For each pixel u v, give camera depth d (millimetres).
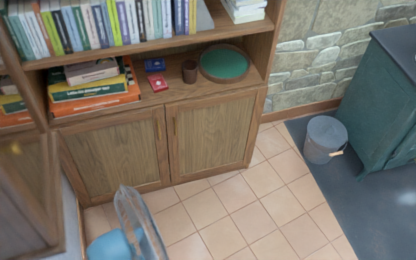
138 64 1723
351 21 2029
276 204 2137
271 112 2444
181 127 1738
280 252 1965
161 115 1617
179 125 1721
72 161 1670
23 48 1230
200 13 1358
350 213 2122
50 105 1480
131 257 1064
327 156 2222
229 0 1464
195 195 2146
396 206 2164
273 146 2390
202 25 1402
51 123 1488
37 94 1402
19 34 1188
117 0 1211
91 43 1305
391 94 1800
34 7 1145
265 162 2311
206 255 1936
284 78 2224
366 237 2038
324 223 2080
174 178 2059
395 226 2087
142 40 1352
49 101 1493
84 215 2037
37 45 1244
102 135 1608
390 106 1825
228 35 1429
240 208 2112
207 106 1667
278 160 2325
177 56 1771
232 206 2115
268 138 2428
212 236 2001
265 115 2438
